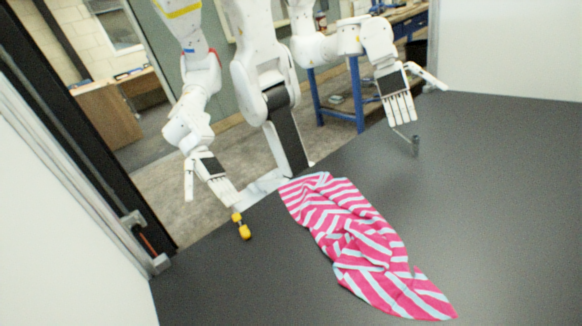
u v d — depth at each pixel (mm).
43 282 272
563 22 763
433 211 599
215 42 3009
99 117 3568
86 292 340
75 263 356
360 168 801
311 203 718
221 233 708
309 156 2363
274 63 982
